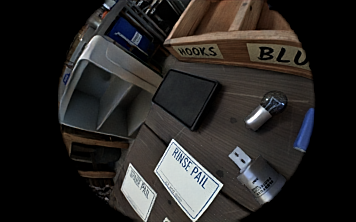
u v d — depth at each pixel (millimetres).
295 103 98
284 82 110
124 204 180
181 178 138
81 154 1499
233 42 112
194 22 212
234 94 139
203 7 215
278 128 101
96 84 882
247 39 99
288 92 105
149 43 1437
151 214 142
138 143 215
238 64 145
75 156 1318
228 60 147
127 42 1224
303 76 98
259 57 112
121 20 1120
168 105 184
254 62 125
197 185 124
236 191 101
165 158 164
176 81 194
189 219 113
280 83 112
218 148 128
